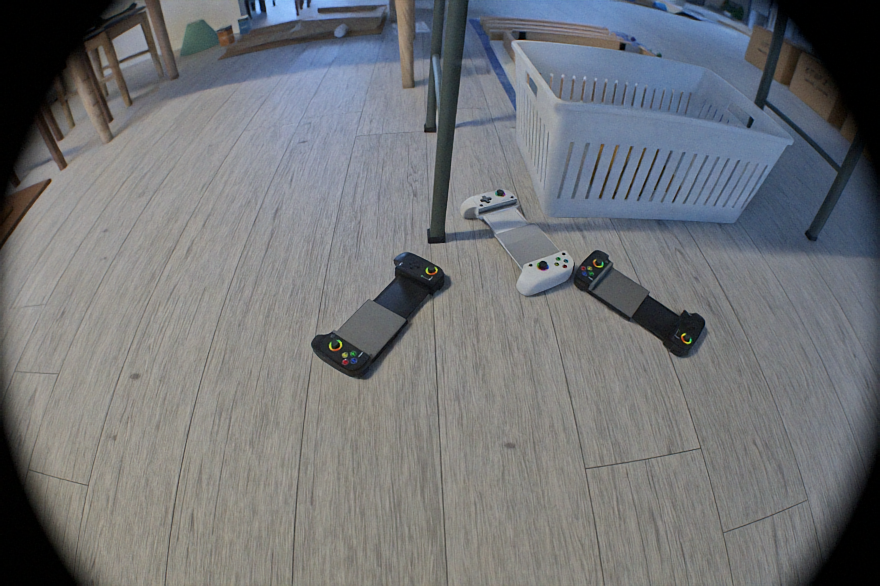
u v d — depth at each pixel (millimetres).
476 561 445
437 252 765
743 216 865
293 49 1701
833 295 705
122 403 562
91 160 1153
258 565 431
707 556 421
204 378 599
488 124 1088
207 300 700
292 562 438
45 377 582
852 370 579
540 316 673
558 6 2421
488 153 986
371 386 596
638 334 648
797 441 506
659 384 589
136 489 475
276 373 608
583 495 492
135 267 764
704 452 515
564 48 844
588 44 1542
